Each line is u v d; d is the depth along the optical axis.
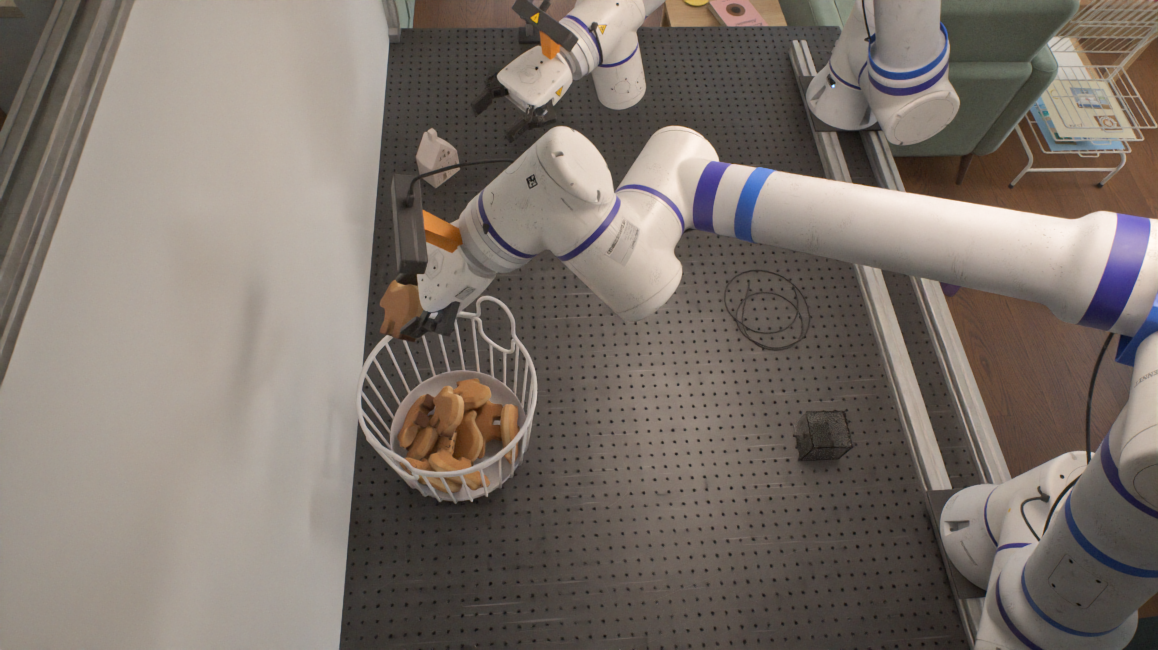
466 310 1.534
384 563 1.276
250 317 0.873
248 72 0.898
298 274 1.067
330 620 1.162
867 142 1.808
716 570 1.298
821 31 2.030
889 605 1.284
